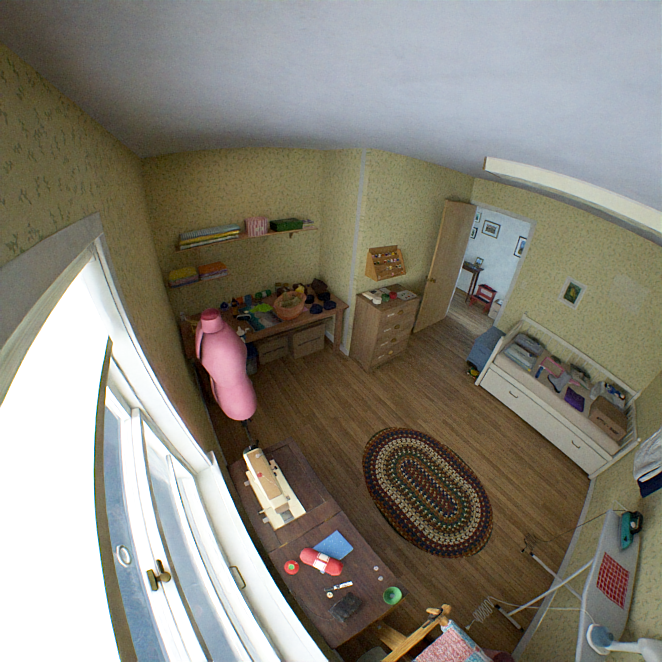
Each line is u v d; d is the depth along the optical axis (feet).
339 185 7.689
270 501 3.127
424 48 0.780
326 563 2.746
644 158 0.790
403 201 7.828
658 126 0.443
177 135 3.061
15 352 0.473
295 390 8.999
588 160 1.495
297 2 0.493
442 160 6.130
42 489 0.461
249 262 8.581
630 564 1.606
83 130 1.051
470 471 6.448
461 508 5.511
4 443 0.372
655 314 4.541
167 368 3.585
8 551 0.213
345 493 6.029
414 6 0.466
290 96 1.854
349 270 8.813
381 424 7.985
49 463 0.564
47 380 0.748
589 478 5.454
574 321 7.617
